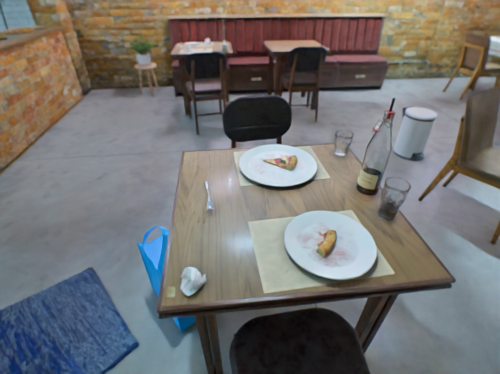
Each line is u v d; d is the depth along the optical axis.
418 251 0.836
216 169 1.201
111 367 1.248
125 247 1.826
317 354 0.865
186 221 0.945
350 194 1.060
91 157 2.758
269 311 1.471
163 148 2.896
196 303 0.705
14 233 1.926
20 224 1.998
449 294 1.541
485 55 3.713
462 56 4.035
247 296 0.720
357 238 0.865
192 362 1.272
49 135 3.161
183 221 0.945
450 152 2.820
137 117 3.557
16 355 1.280
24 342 1.329
